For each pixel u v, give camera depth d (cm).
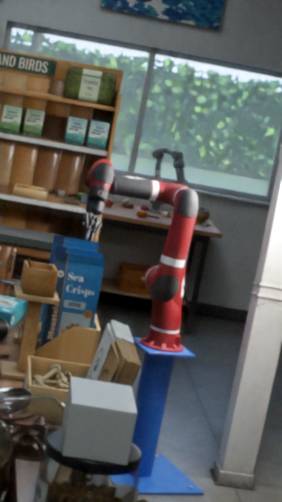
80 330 436.8
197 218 876.8
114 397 177.2
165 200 517.8
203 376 749.5
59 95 698.3
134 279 928.2
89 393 176.8
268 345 544.9
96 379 202.0
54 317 437.3
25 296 414.6
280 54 905.2
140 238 922.7
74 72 676.2
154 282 510.5
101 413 171.1
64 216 711.5
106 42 898.4
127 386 184.5
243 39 901.0
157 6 887.9
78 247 475.1
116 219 835.6
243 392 548.1
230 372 772.6
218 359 802.0
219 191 925.9
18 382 416.6
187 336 853.7
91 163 707.0
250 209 925.3
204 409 676.0
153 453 542.5
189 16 891.1
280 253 537.5
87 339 437.7
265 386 548.4
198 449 601.7
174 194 510.4
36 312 421.8
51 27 888.2
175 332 532.4
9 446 227.9
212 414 669.0
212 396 706.6
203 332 876.8
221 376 757.9
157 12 888.7
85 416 171.0
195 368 766.0
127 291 880.5
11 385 411.4
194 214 506.0
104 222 840.8
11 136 673.3
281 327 543.9
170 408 665.4
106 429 171.6
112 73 697.8
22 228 702.1
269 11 898.6
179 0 888.4
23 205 708.4
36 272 415.2
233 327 914.2
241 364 551.4
